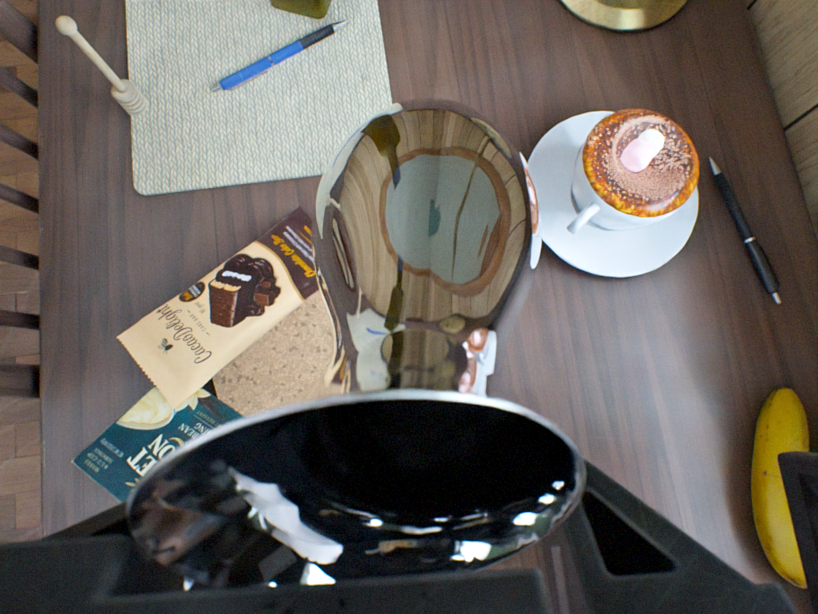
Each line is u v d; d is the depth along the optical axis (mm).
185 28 505
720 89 514
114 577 72
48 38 502
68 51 500
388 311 123
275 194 478
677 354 461
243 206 475
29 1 1351
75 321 450
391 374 80
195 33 504
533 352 457
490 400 69
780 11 521
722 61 520
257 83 496
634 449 444
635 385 454
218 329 410
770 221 488
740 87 515
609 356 459
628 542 103
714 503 437
